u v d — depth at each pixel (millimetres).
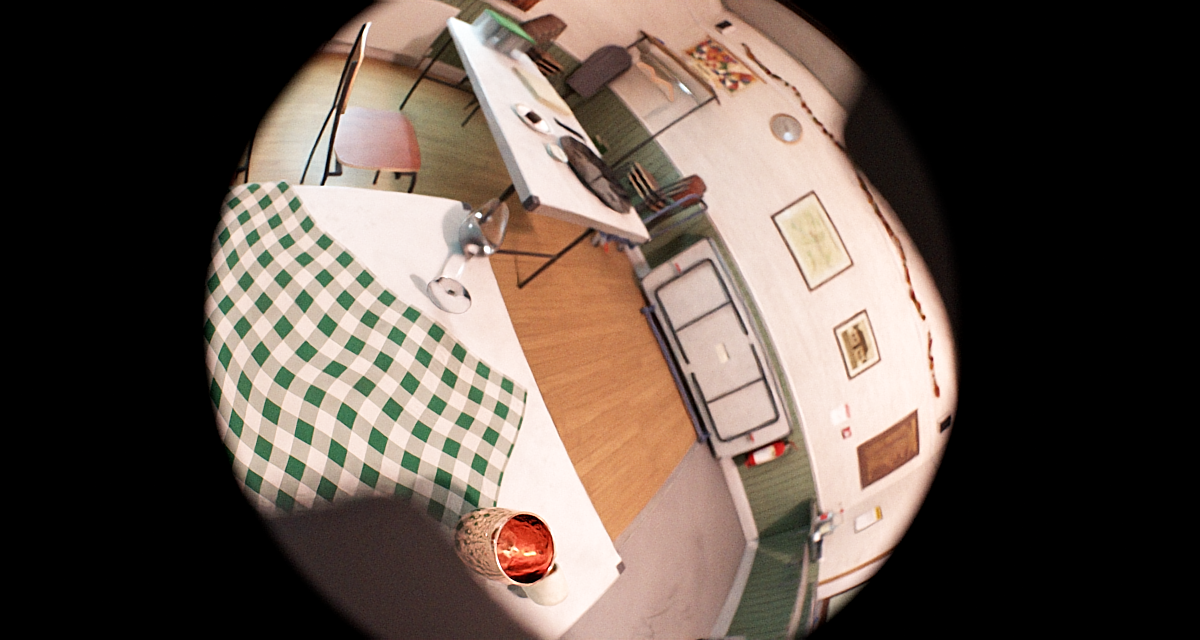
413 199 482
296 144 849
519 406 478
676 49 2555
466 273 515
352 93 1227
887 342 1805
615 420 1885
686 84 2603
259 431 168
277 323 231
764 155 2322
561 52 2466
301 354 250
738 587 1918
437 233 499
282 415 203
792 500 2350
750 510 2615
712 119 2538
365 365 318
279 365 220
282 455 183
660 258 3043
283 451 186
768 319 2513
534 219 2209
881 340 1847
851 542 1450
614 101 3099
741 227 2569
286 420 205
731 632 1350
